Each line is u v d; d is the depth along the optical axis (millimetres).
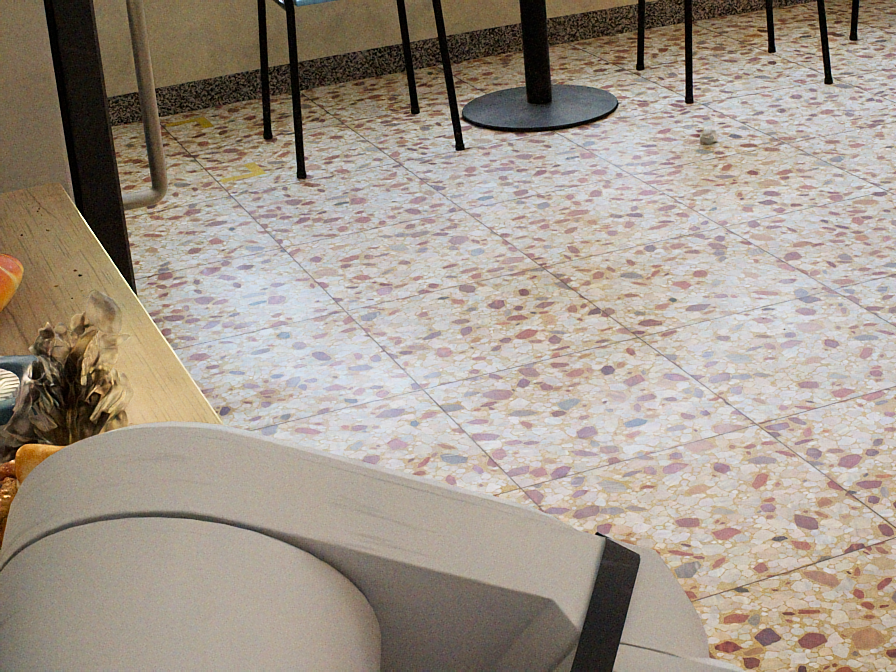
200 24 5224
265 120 4927
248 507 273
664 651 285
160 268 4062
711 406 3143
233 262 4053
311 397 3336
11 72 1613
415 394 3306
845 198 4083
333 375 3420
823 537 2684
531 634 290
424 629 291
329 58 5402
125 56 5177
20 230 1483
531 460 3018
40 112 1636
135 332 1248
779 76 5094
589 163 4487
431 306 3698
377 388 3346
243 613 260
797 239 3865
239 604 261
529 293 3715
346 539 276
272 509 274
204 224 4320
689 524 2765
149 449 277
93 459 279
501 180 4422
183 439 278
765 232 3922
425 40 5491
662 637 287
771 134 4584
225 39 5267
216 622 258
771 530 2721
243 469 277
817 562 2619
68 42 1626
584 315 3579
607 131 4728
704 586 2591
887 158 4327
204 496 272
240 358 3538
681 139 4608
